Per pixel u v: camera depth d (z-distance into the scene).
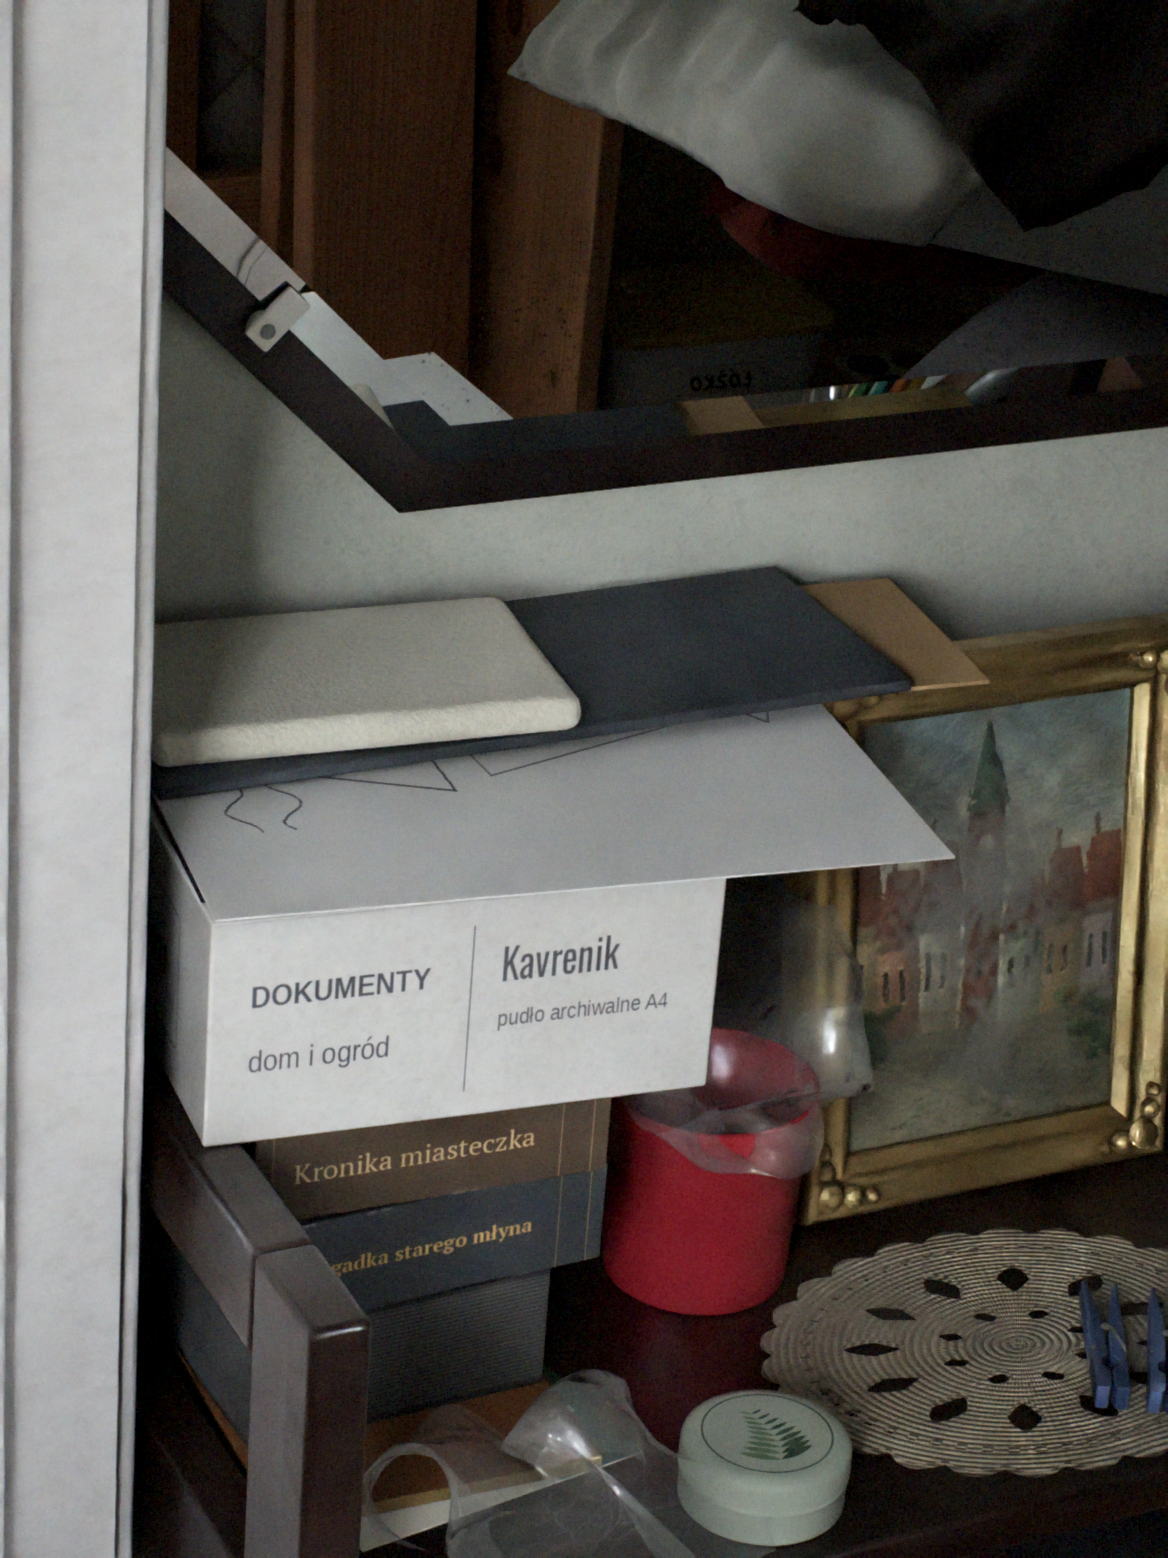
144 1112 1.346
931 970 1.558
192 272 1.384
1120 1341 1.478
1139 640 1.539
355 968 1.306
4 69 1.113
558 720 1.400
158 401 1.202
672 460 1.514
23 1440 1.342
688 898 1.341
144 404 1.199
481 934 1.318
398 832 1.341
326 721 1.373
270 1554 1.286
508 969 1.328
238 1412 1.390
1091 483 1.627
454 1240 1.386
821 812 1.380
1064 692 1.535
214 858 1.313
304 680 1.400
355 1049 1.320
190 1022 1.317
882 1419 1.440
